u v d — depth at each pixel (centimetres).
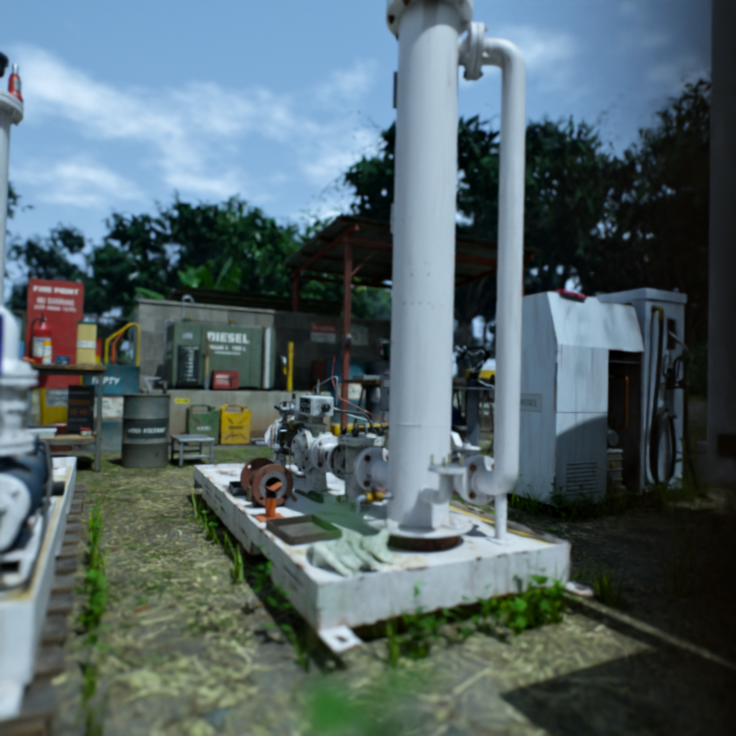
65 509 213.1
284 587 171.6
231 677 137.1
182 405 621.4
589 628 170.2
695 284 5.1
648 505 353.9
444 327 190.8
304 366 836.2
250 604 181.9
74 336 559.7
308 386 838.5
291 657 147.7
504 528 196.8
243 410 625.3
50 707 101.3
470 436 508.1
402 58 196.4
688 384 5.5
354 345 875.3
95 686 128.0
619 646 158.1
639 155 5.3
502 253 196.0
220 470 335.7
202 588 193.7
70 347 558.0
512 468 192.6
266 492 222.1
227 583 200.1
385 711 29.3
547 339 326.2
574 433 324.1
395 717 122.3
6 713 97.9
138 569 212.4
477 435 508.7
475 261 748.2
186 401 623.3
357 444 231.4
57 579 165.1
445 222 191.2
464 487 204.3
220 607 178.9
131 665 141.6
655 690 136.0
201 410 631.0
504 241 195.5
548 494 321.3
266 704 126.0
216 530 269.9
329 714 33.6
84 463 466.0
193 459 500.1
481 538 200.7
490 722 121.4
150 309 735.4
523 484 340.4
